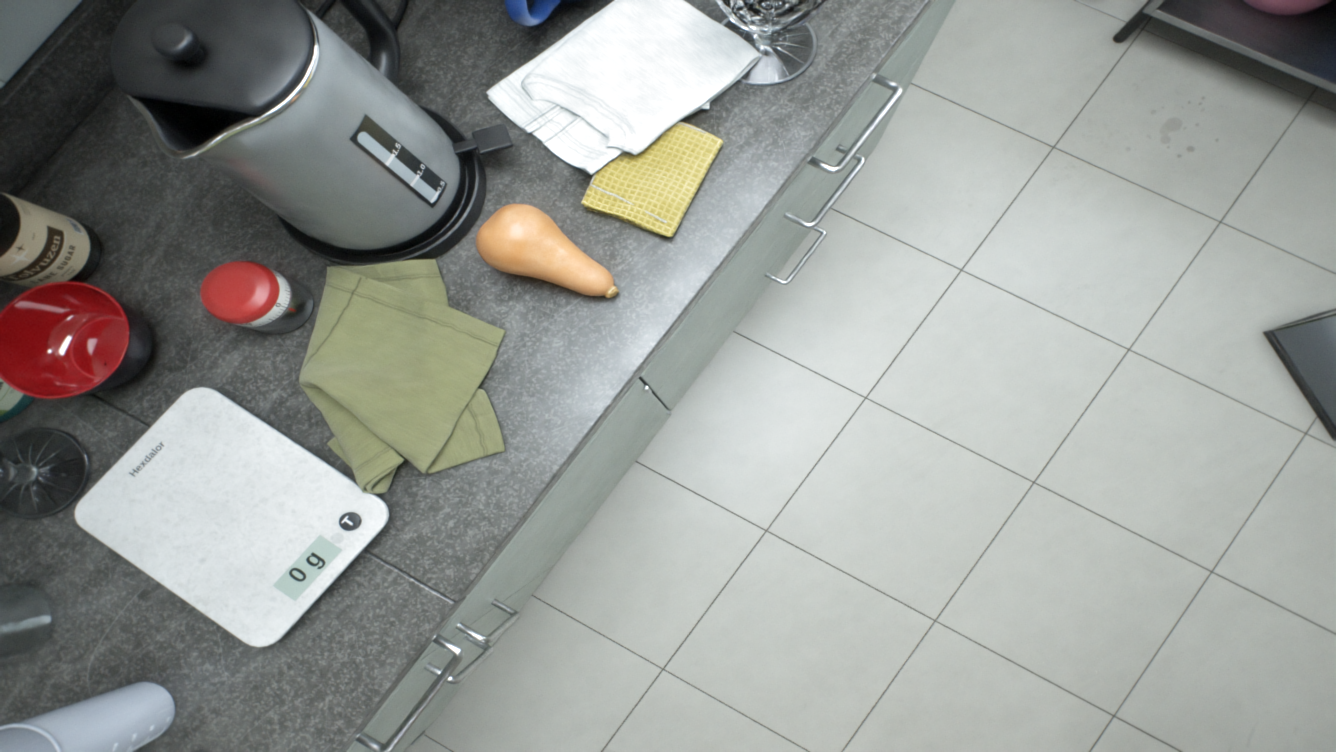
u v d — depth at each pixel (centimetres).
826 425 145.6
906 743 136.7
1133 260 147.7
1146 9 141.5
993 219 150.2
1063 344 145.9
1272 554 138.6
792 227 104.2
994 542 141.1
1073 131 152.1
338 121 42.6
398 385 55.4
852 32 60.9
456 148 56.6
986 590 139.9
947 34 156.3
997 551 140.8
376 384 55.3
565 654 141.6
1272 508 139.8
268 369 58.9
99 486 56.3
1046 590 139.4
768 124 60.0
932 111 154.0
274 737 54.8
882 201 151.7
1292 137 149.9
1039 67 154.4
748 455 145.5
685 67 59.9
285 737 54.8
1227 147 150.2
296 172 44.2
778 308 149.4
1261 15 139.4
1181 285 146.6
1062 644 137.9
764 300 149.8
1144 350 145.1
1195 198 149.0
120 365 54.0
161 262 60.6
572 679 140.8
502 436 57.3
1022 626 138.7
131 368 55.6
